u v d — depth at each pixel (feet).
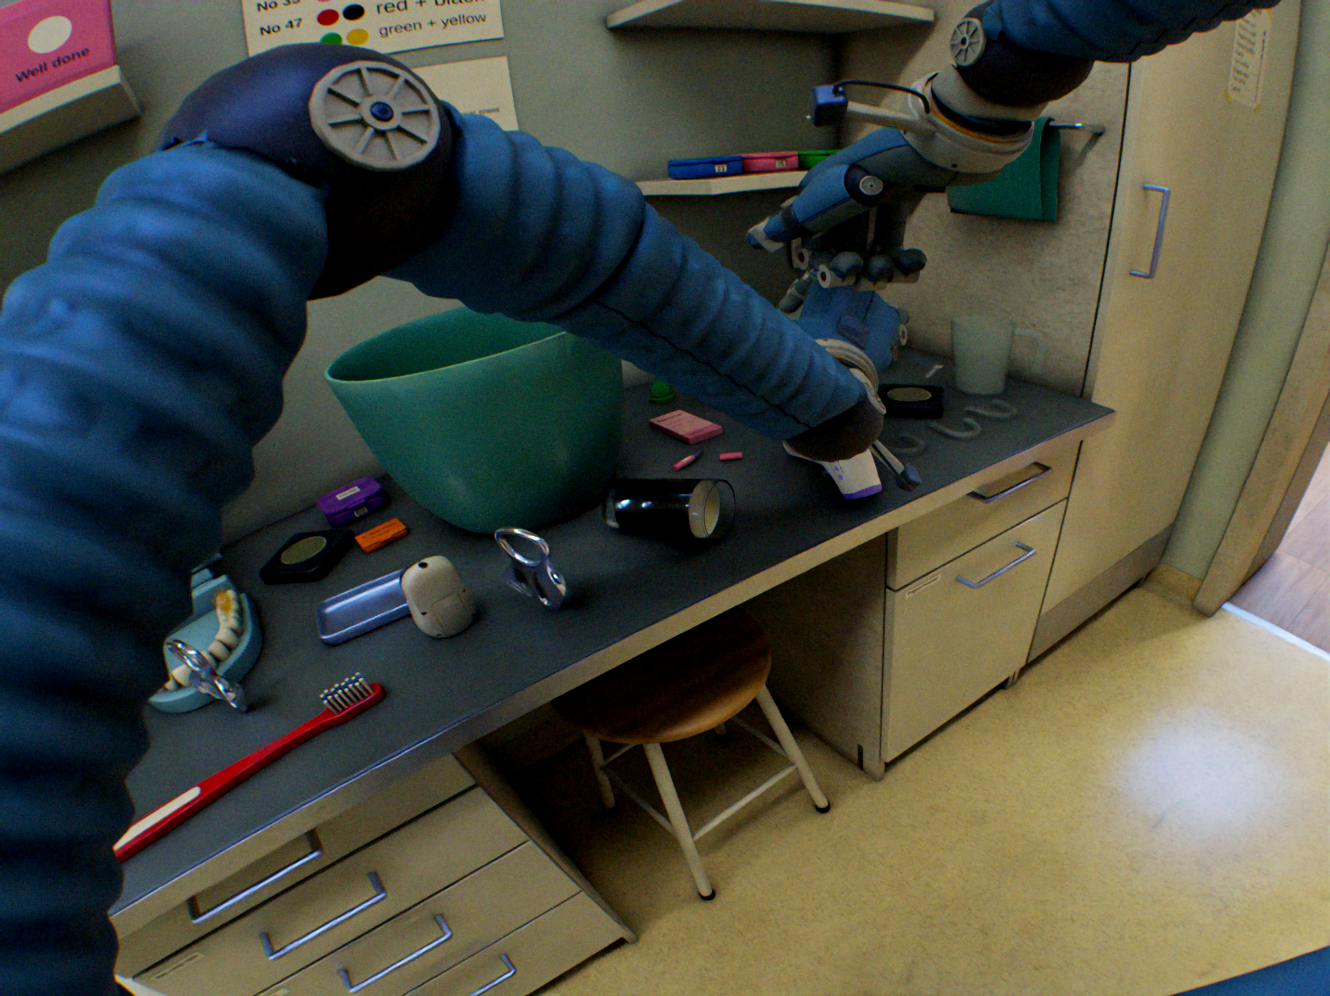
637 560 2.153
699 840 4.039
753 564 2.122
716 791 4.325
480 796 2.028
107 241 0.313
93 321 0.316
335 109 0.412
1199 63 2.074
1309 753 4.398
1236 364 4.175
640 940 3.513
